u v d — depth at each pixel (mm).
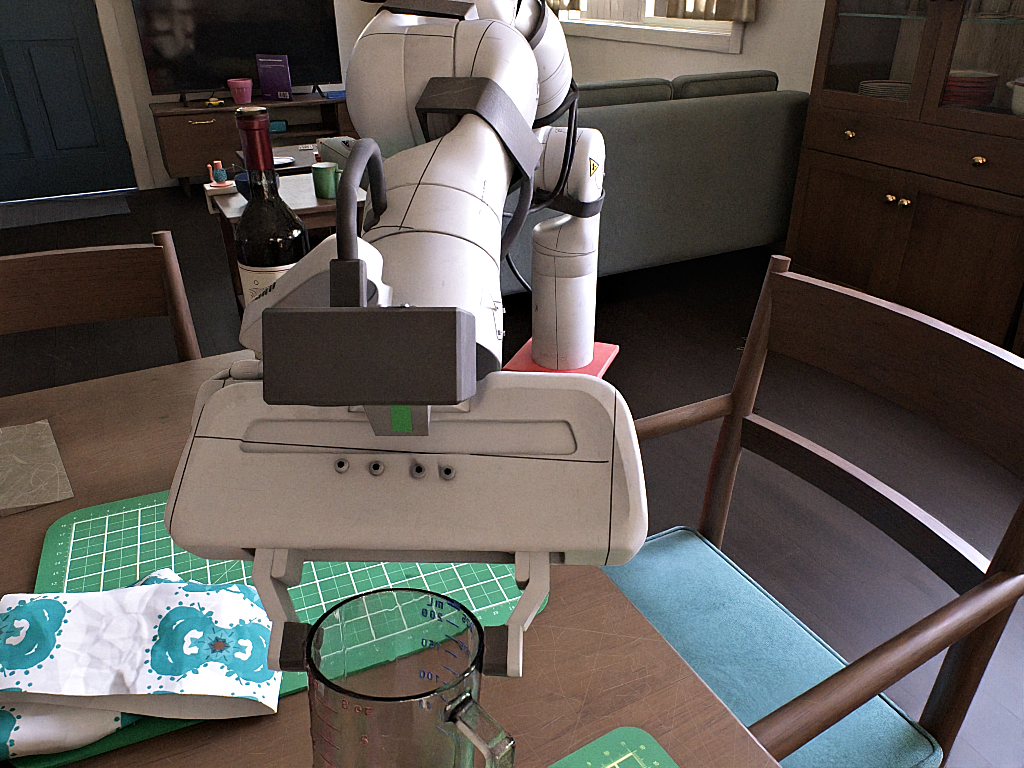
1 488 703
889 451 2119
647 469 2049
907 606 1601
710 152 2899
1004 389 729
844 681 617
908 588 1647
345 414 333
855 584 1659
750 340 980
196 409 353
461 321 250
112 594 501
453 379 249
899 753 785
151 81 4399
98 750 462
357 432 332
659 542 1076
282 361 252
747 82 3045
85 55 4364
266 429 335
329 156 2934
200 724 481
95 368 2597
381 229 357
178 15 4327
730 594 974
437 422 332
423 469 318
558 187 921
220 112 4434
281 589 321
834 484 923
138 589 509
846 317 883
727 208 3057
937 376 801
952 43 2300
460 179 367
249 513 316
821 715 595
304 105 5014
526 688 504
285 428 334
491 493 315
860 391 2423
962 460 2078
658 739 470
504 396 325
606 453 317
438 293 335
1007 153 2230
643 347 2718
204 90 4542
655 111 2726
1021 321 2236
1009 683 1426
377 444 329
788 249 3054
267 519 315
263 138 755
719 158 2930
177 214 4275
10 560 618
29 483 710
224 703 490
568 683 507
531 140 406
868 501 883
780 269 937
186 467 326
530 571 308
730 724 479
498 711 488
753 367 987
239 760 459
